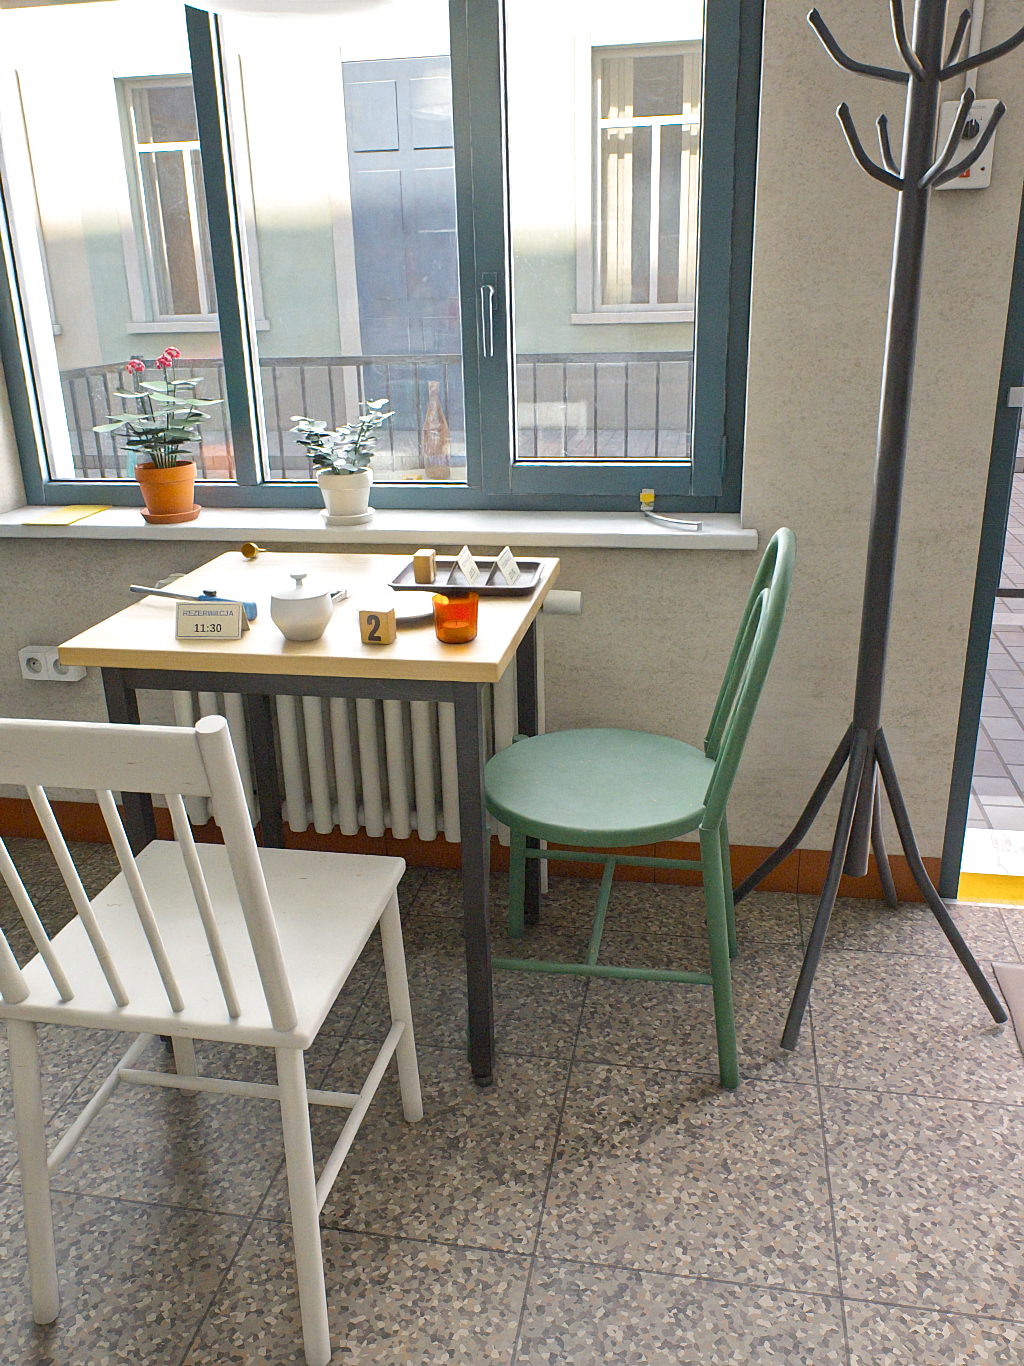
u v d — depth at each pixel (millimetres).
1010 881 2348
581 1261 1476
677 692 2234
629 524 2163
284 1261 1488
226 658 1570
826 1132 1685
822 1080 1793
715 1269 1458
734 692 1851
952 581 2060
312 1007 1272
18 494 2493
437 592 1816
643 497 2204
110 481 2497
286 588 1593
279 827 2294
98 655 1608
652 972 1751
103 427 2281
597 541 2108
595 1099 1766
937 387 1952
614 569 2172
